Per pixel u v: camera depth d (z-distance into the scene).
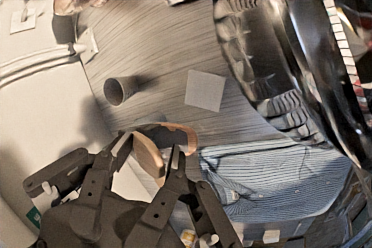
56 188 0.058
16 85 0.144
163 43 0.221
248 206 0.295
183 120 0.278
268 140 0.230
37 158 0.187
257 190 0.264
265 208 0.277
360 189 0.513
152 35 0.219
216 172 0.293
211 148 0.276
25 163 0.156
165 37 0.214
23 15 0.090
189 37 0.202
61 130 0.255
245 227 0.388
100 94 0.331
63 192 0.067
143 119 0.314
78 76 0.307
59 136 0.249
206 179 0.326
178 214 0.475
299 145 0.188
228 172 0.279
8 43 0.092
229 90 0.221
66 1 0.159
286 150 0.195
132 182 0.431
